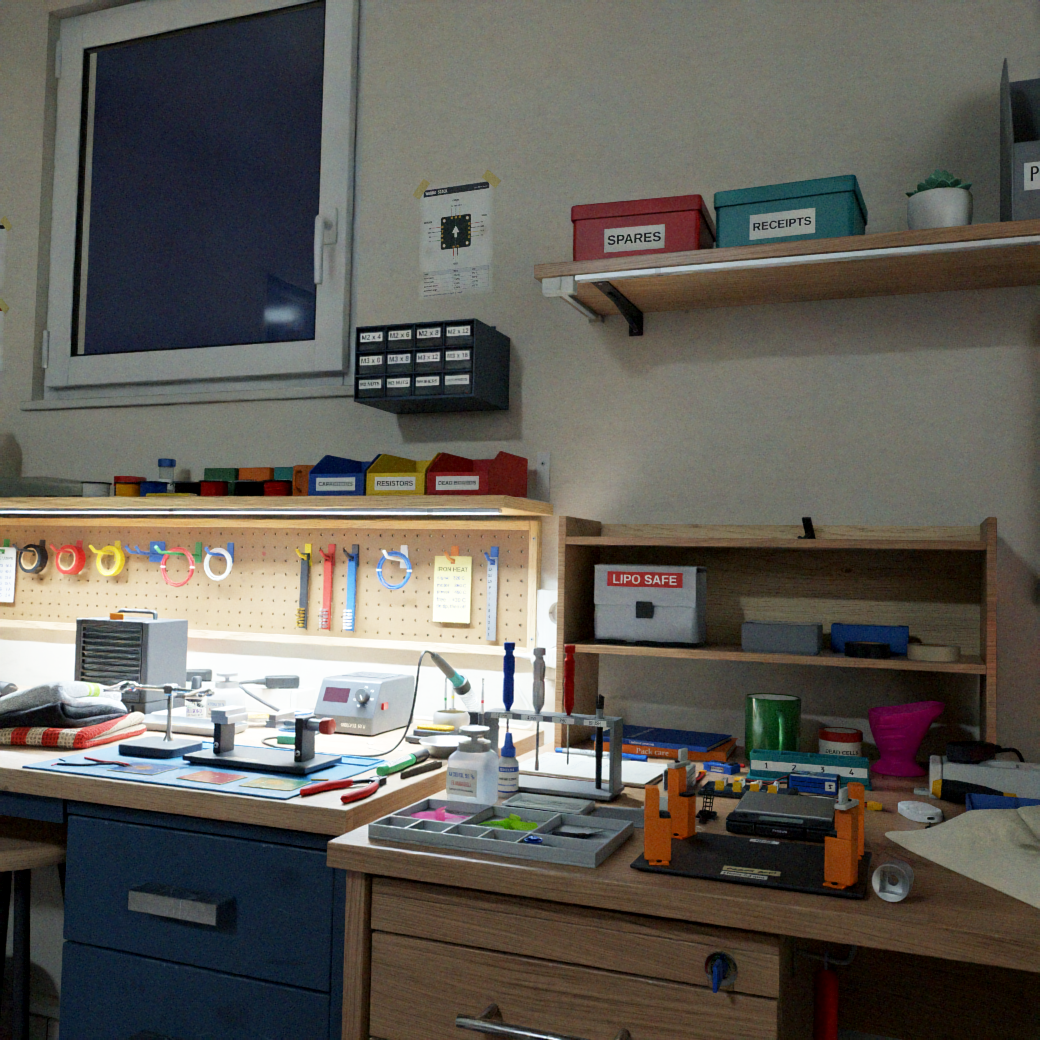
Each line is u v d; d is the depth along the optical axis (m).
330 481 1.675
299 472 1.726
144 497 1.790
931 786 1.250
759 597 1.591
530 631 1.725
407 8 1.902
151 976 1.245
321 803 1.153
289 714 1.352
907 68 1.574
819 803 1.121
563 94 1.780
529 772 1.334
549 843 0.985
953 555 1.493
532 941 0.956
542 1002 0.949
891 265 1.411
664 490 1.679
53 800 1.312
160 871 1.248
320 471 1.719
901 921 0.807
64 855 1.461
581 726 1.600
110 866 1.276
